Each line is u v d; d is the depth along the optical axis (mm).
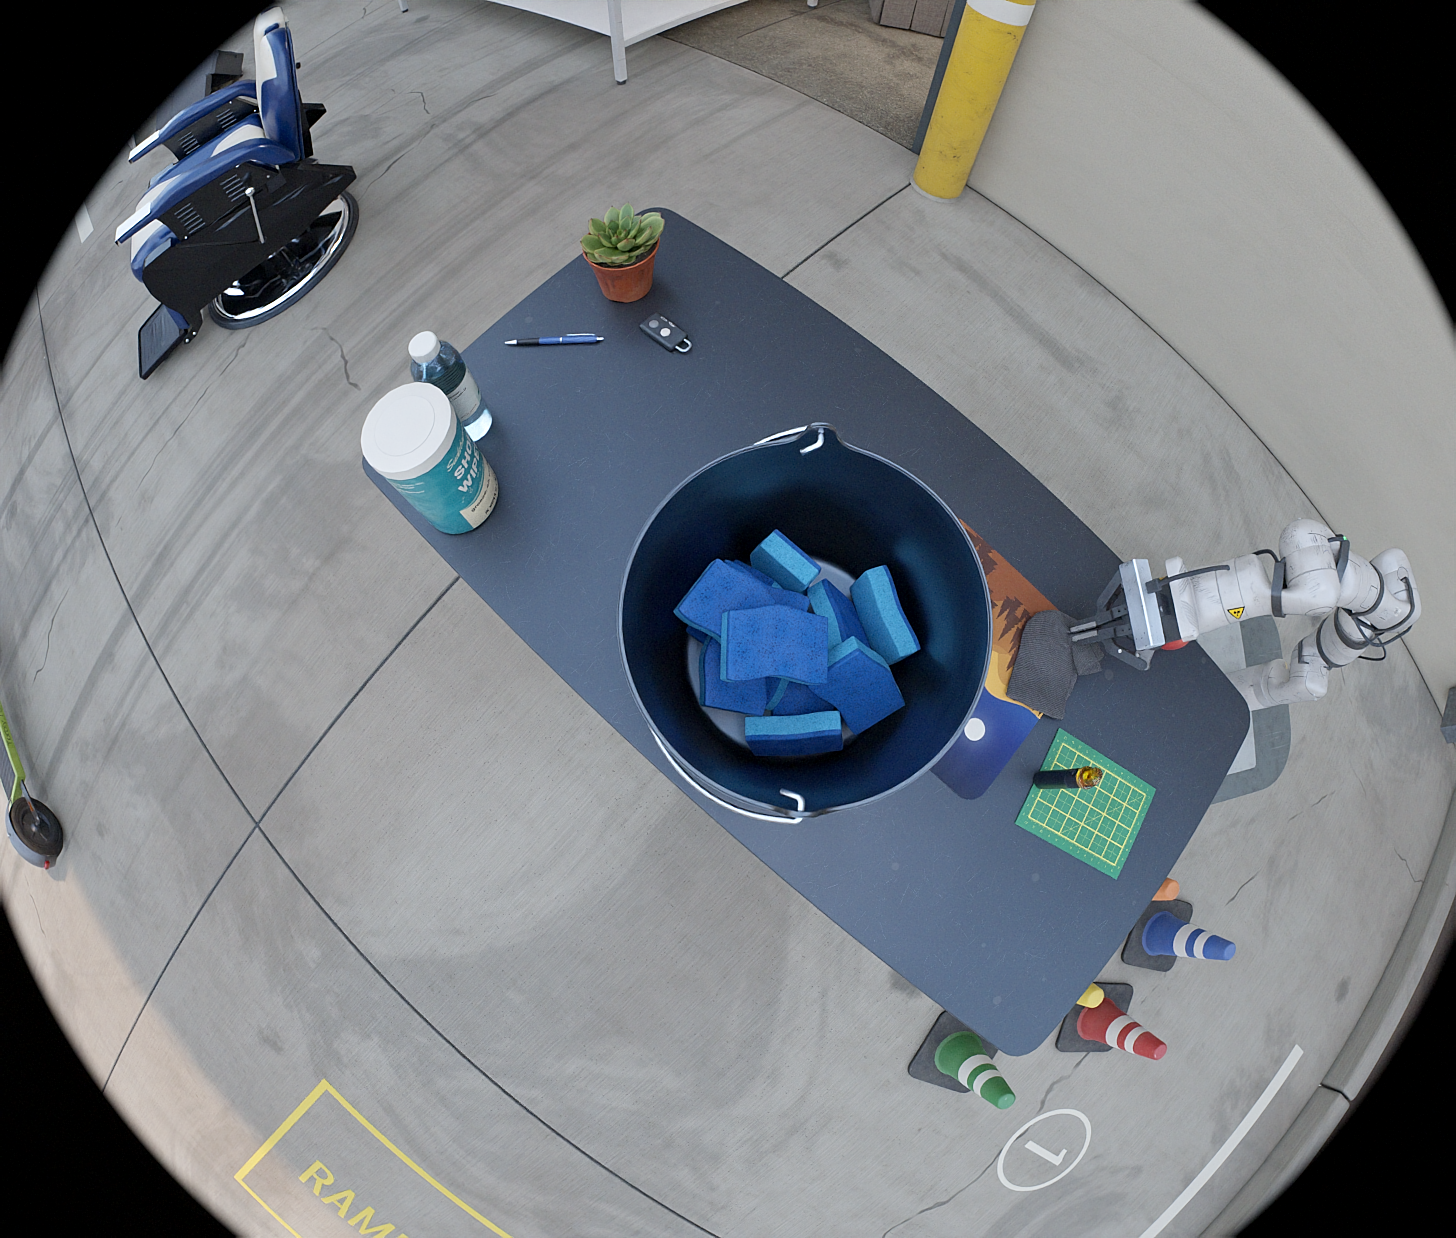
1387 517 1477
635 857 1503
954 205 1907
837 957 1471
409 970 1422
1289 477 1773
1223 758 839
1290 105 820
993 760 828
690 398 912
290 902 1435
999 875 803
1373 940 1462
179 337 1639
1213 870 1521
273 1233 1164
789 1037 1429
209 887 1422
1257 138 994
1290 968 1455
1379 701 1633
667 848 1510
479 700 1558
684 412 908
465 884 1474
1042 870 805
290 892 1440
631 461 891
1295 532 575
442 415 678
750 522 782
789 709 801
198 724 1510
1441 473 1162
